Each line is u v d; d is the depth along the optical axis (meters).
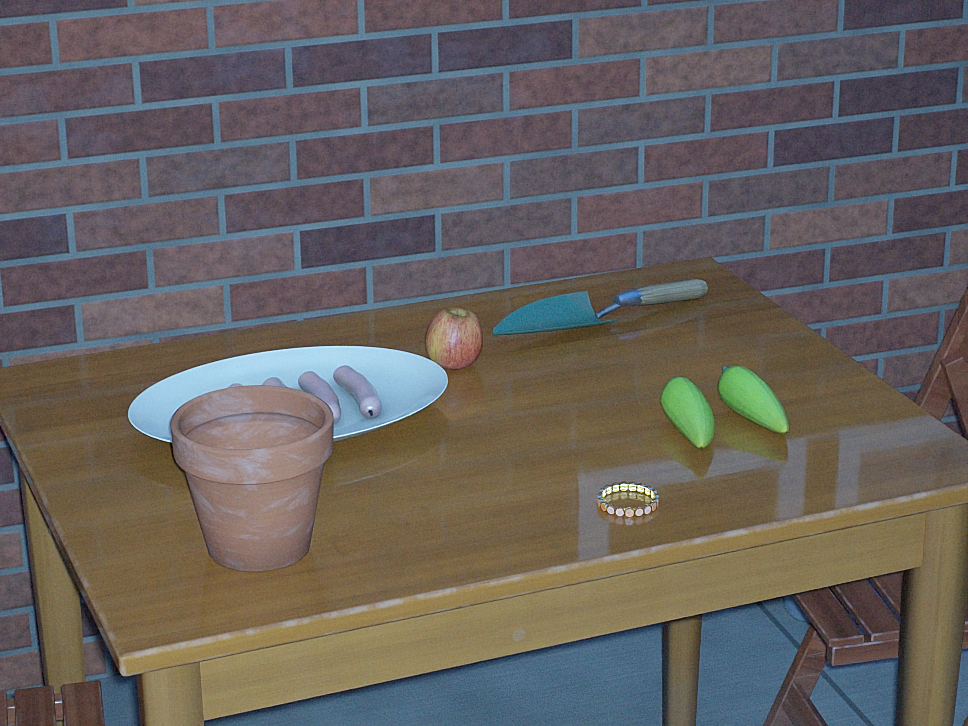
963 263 3.622
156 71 3.070
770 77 3.380
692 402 2.413
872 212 3.529
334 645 2.151
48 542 2.641
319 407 2.175
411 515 2.263
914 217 3.558
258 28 3.094
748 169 3.428
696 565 2.278
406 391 2.513
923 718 2.457
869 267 3.567
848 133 3.461
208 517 2.140
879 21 3.404
